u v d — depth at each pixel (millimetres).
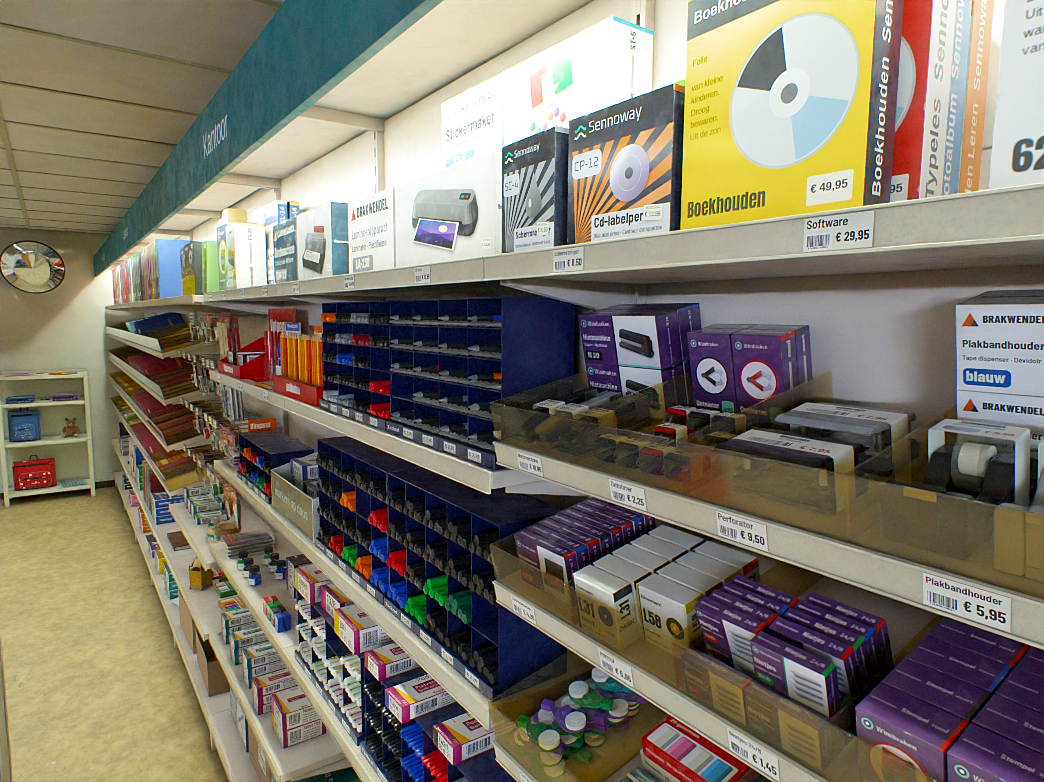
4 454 6190
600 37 855
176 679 3329
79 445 6808
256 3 1729
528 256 829
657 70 1036
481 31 1284
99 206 5012
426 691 1248
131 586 4459
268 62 1304
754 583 702
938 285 726
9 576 4611
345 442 1631
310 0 1089
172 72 2229
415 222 1196
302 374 1769
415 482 1245
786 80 566
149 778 2619
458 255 1078
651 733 895
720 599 686
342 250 1544
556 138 801
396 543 1348
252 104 1420
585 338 1010
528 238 860
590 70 873
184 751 2782
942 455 561
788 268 724
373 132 1880
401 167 1792
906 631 725
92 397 6847
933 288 731
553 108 938
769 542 592
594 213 768
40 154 3398
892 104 529
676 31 1001
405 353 1292
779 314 887
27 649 3614
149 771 2659
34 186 4262
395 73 1511
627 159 721
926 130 530
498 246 992
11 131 2971
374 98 1686
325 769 1982
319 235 1597
